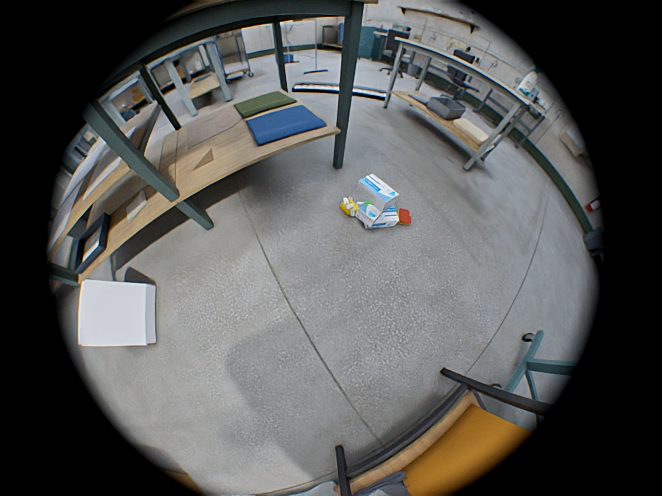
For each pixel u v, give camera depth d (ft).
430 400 1.735
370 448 1.458
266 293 2.357
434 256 2.664
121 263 2.366
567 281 2.428
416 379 1.888
